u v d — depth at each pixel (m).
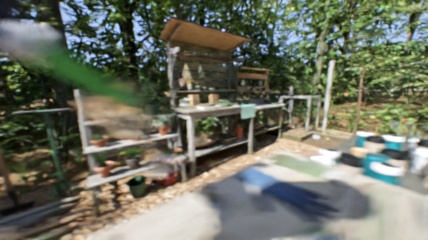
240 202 0.357
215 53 2.316
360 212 0.315
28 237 1.068
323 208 0.329
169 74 1.944
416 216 0.307
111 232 0.288
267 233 0.278
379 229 0.281
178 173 1.815
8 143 2.619
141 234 0.282
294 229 0.285
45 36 0.145
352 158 0.605
